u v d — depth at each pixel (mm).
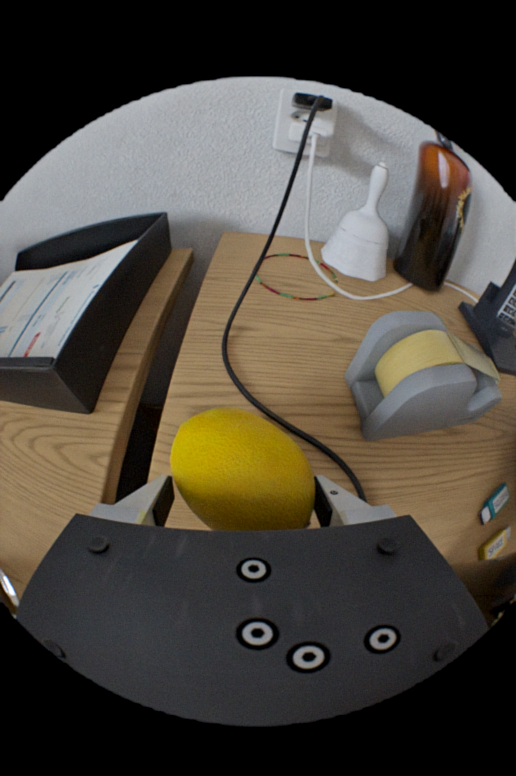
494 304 214
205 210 297
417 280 266
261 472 95
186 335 205
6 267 303
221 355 196
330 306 237
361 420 173
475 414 161
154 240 247
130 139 169
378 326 140
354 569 51
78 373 159
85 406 172
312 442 162
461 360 121
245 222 315
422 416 141
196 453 103
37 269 295
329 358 203
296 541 62
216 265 262
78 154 153
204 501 97
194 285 418
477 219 213
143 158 208
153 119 143
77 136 99
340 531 65
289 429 166
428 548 53
